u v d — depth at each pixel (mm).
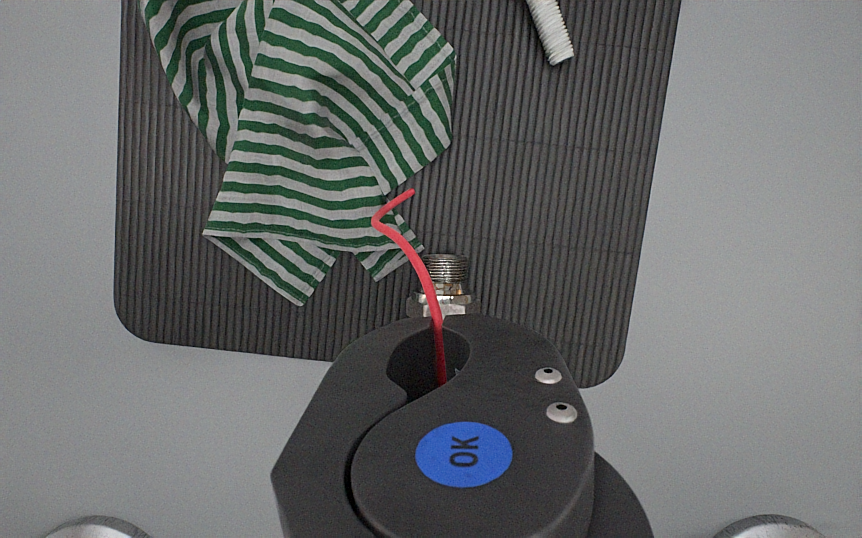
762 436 303
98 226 297
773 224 288
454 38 275
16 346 307
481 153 283
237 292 296
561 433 84
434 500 71
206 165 287
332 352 299
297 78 238
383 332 150
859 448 303
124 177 289
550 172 283
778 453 304
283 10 238
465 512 68
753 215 287
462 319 163
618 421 304
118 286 297
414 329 151
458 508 69
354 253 285
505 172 284
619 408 303
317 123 246
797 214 287
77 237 298
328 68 239
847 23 273
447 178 285
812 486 307
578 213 285
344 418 96
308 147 253
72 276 301
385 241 278
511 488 72
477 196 286
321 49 238
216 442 312
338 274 293
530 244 288
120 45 280
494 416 91
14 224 298
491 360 115
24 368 309
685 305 295
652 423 304
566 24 273
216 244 287
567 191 284
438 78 259
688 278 293
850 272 290
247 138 266
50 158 293
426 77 277
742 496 308
